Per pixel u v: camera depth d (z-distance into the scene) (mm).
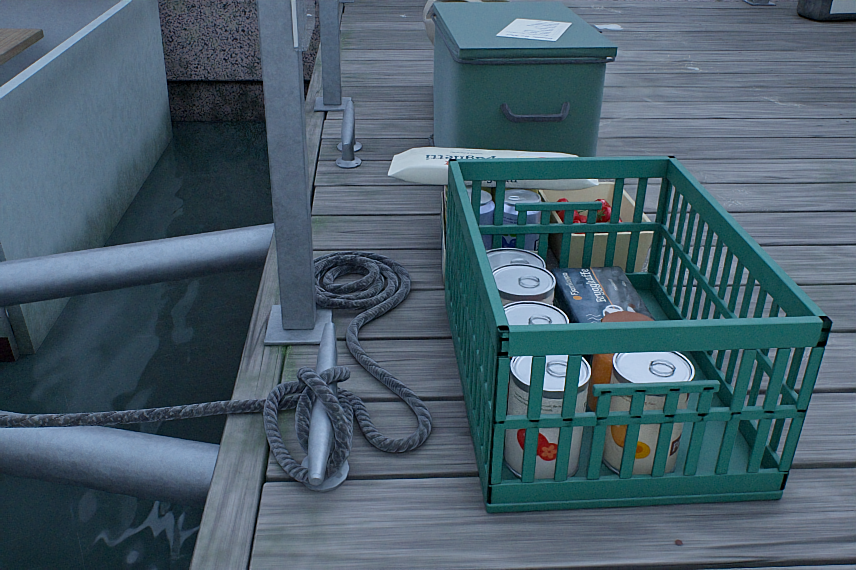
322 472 730
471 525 771
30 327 1783
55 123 1935
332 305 1085
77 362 1779
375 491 807
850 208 1425
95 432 1011
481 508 790
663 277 1096
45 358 1790
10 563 1300
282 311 1032
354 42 2421
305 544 747
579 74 1289
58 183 1949
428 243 1282
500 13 1483
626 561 736
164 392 1692
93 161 2189
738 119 1848
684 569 741
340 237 1295
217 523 767
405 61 2240
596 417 736
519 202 1130
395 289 1134
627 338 698
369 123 1781
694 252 990
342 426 787
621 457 802
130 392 1690
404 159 1195
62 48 2015
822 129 1796
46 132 1882
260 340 1037
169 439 1000
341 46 2376
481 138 1320
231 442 867
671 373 778
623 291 1017
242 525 766
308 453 758
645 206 1418
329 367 865
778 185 1511
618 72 2179
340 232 1311
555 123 1322
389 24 2644
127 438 1001
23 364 1769
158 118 2839
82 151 2109
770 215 1396
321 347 900
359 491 807
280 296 1022
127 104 2491
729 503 801
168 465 971
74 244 2046
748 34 2605
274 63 886
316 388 799
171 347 1835
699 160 1617
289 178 949
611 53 1282
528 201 1134
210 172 2739
